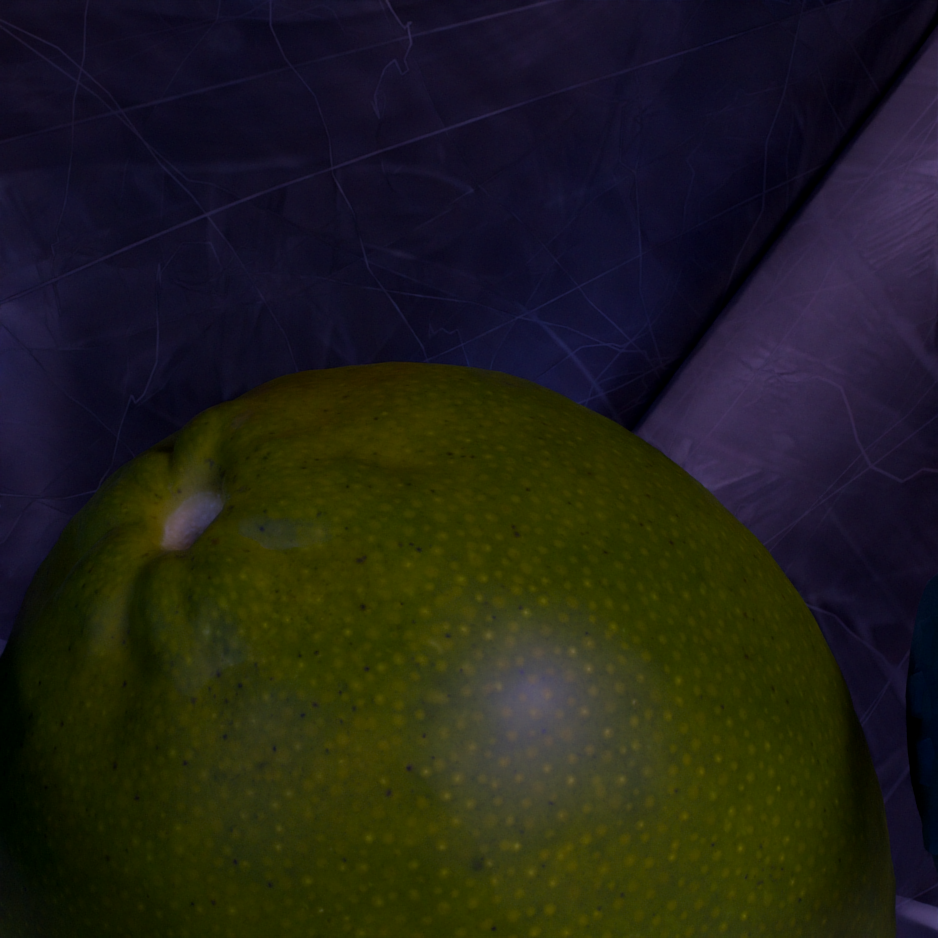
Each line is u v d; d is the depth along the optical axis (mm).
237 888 145
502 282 341
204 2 305
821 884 156
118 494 156
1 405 311
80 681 151
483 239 337
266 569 148
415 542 147
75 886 151
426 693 144
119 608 151
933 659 162
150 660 148
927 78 351
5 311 307
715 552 158
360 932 144
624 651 148
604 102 338
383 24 318
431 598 146
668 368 360
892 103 353
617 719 147
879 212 344
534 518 150
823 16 351
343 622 146
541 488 152
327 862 143
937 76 350
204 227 316
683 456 345
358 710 144
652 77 341
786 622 161
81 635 152
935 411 319
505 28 327
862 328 335
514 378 167
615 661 147
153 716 147
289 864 144
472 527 149
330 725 144
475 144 331
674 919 148
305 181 321
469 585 146
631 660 148
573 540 150
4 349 309
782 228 361
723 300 360
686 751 149
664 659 149
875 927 163
